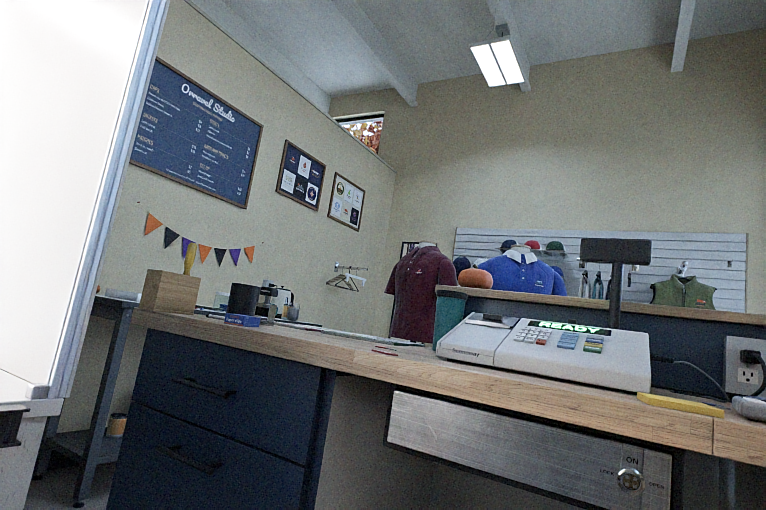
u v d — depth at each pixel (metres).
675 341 0.999
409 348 1.064
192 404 0.926
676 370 0.987
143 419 0.991
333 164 4.090
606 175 4.019
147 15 0.671
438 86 5.123
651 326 1.027
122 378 2.480
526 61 4.470
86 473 1.885
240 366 0.883
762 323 0.916
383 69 4.566
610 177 3.998
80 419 2.300
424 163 4.994
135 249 2.506
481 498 1.151
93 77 0.768
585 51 4.273
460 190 4.703
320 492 0.769
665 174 3.787
